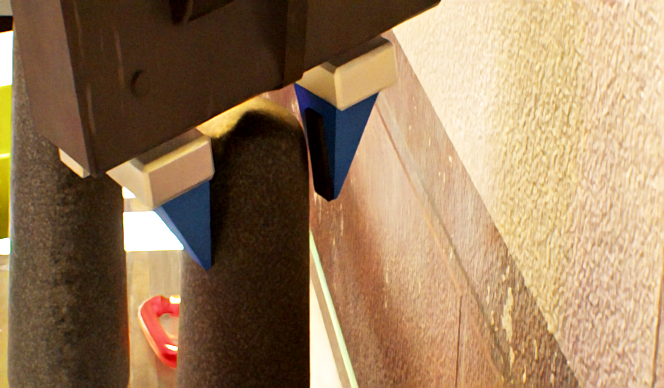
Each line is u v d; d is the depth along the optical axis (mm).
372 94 547
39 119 512
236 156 537
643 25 436
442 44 669
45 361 670
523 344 555
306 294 563
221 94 506
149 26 486
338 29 526
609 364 467
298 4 504
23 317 670
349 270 899
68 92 484
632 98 445
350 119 549
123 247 679
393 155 773
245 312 548
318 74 544
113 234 669
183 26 493
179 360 568
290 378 561
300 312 560
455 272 652
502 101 578
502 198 580
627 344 451
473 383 625
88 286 665
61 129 498
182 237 527
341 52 529
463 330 640
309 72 549
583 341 490
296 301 556
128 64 485
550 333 524
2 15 2001
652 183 431
